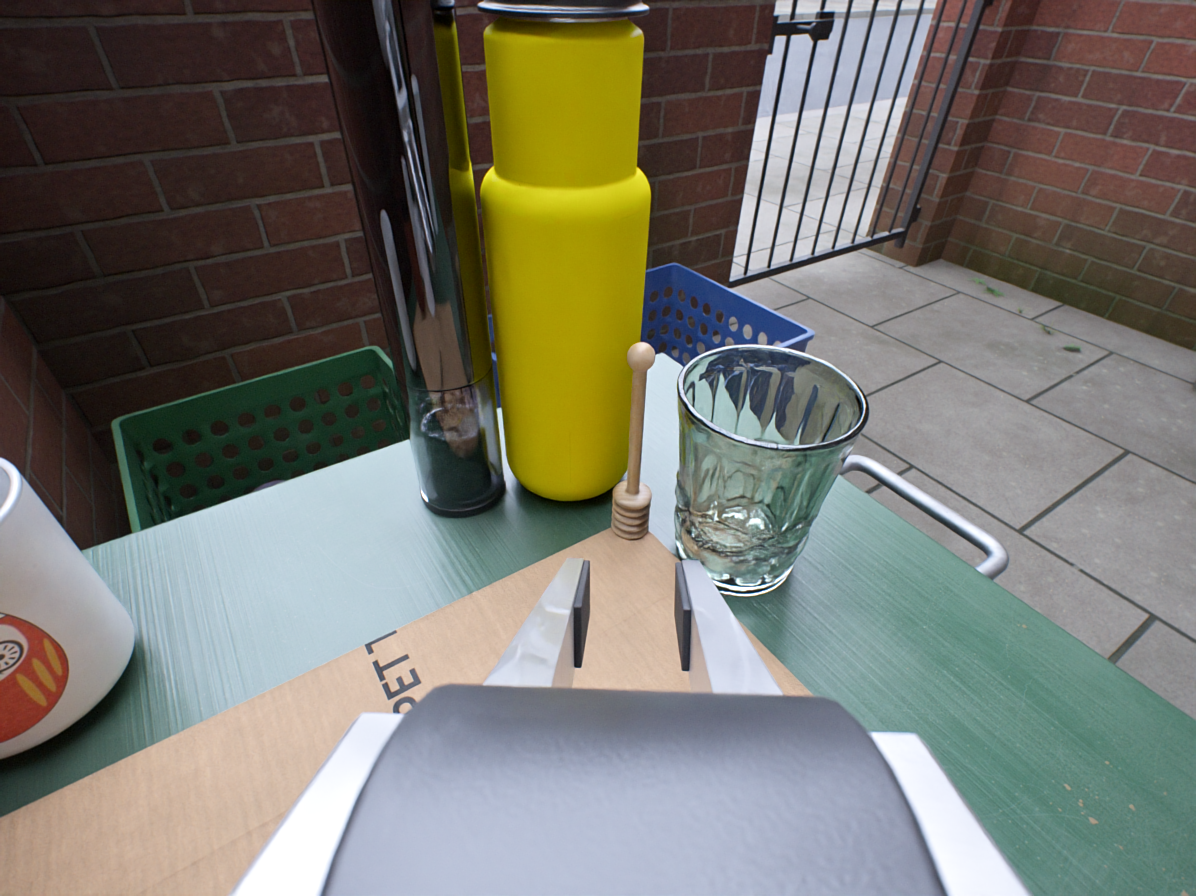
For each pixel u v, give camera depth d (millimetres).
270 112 880
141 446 905
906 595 303
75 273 857
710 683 115
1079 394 1514
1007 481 1259
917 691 264
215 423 1078
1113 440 1372
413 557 316
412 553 318
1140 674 924
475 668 264
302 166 938
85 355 916
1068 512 1191
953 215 2064
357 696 253
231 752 235
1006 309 1872
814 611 295
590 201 237
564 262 249
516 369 291
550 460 317
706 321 1320
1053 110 1764
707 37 1198
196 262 930
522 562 315
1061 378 1570
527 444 317
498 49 216
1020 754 244
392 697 253
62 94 755
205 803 221
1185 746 247
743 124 1364
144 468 900
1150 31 1547
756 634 284
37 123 756
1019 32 1726
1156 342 1727
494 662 266
